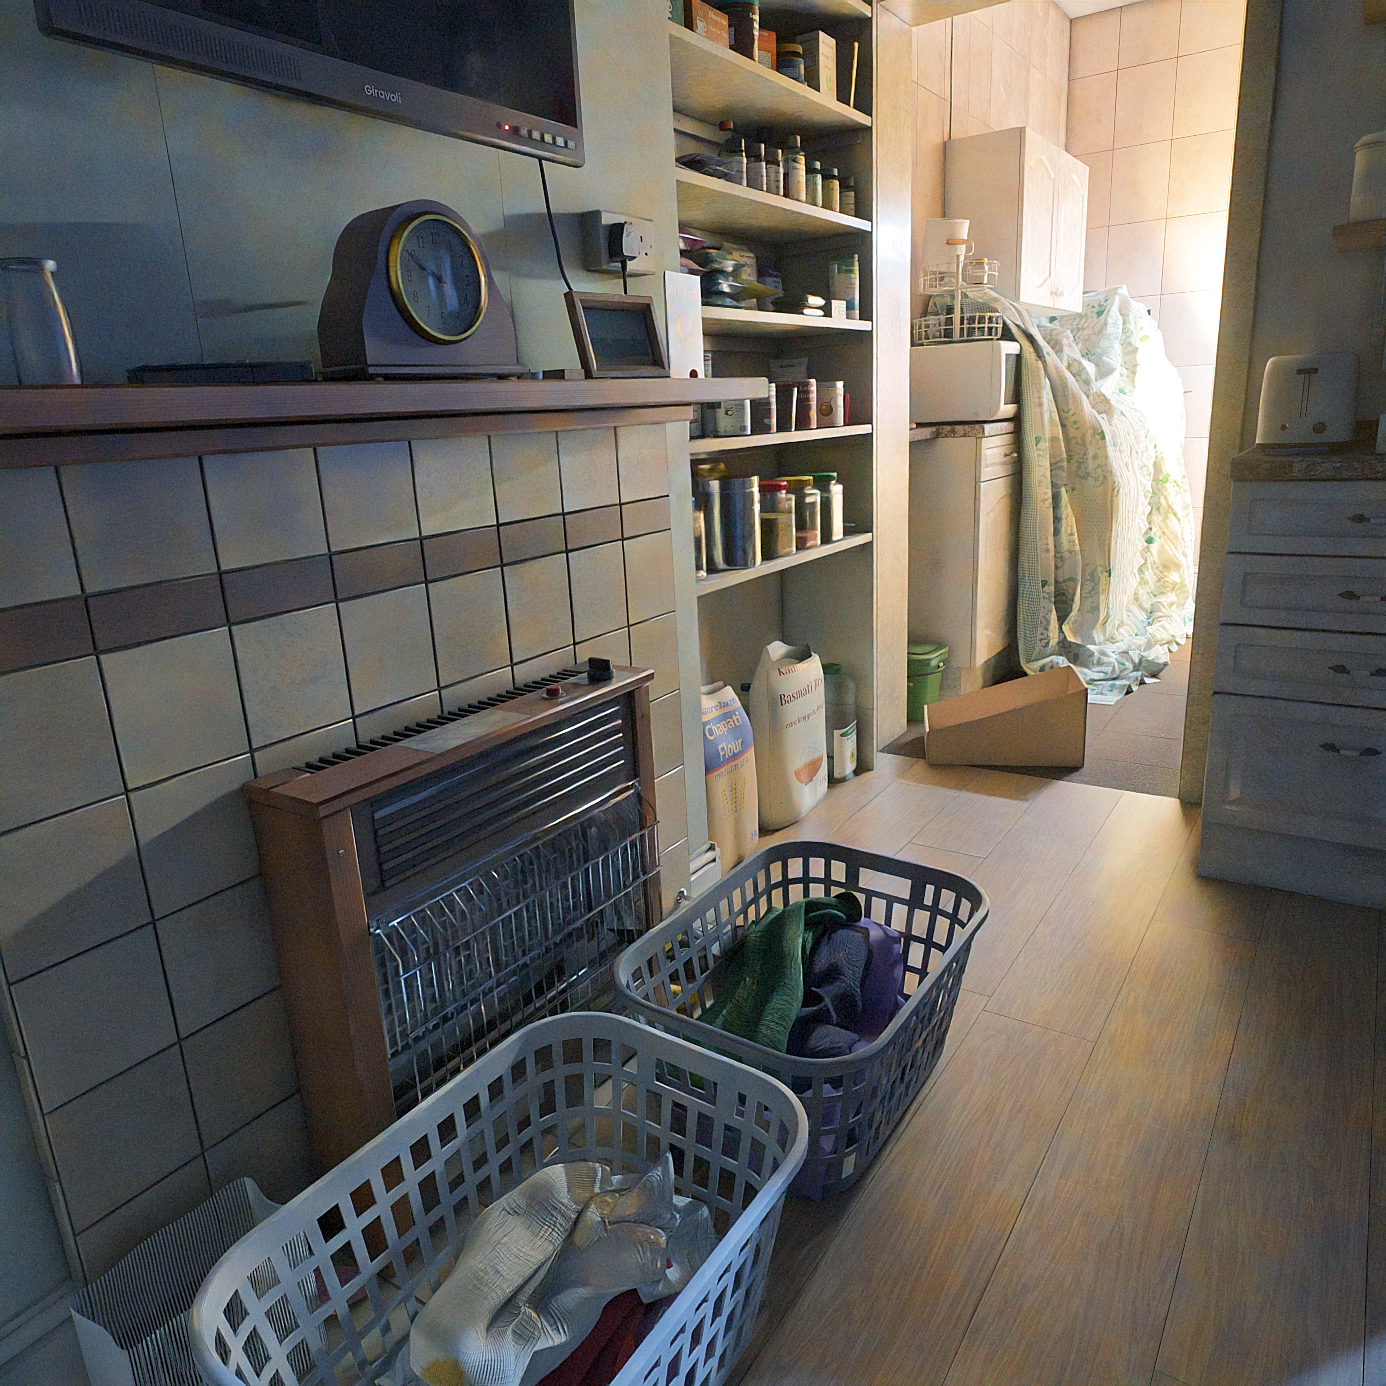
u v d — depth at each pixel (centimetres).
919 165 346.7
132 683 105.7
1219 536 242.1
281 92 106.5
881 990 160.9
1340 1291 120.0
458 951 143.1
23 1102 104.1
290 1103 128.0
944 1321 118.8
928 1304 121.1
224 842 116.4
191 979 114.9
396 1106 129.2
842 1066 123.9
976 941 200.8
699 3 192.0
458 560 141.4
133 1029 109.8
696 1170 143.5
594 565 166.2
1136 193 472.0
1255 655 200.9
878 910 214.9
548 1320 103.0
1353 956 188.8
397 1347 114.5
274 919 121.3
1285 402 198.0
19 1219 105.1
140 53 94.1
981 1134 148.4
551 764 142.7
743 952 170.1
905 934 176.8
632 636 177.0
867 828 256.3
